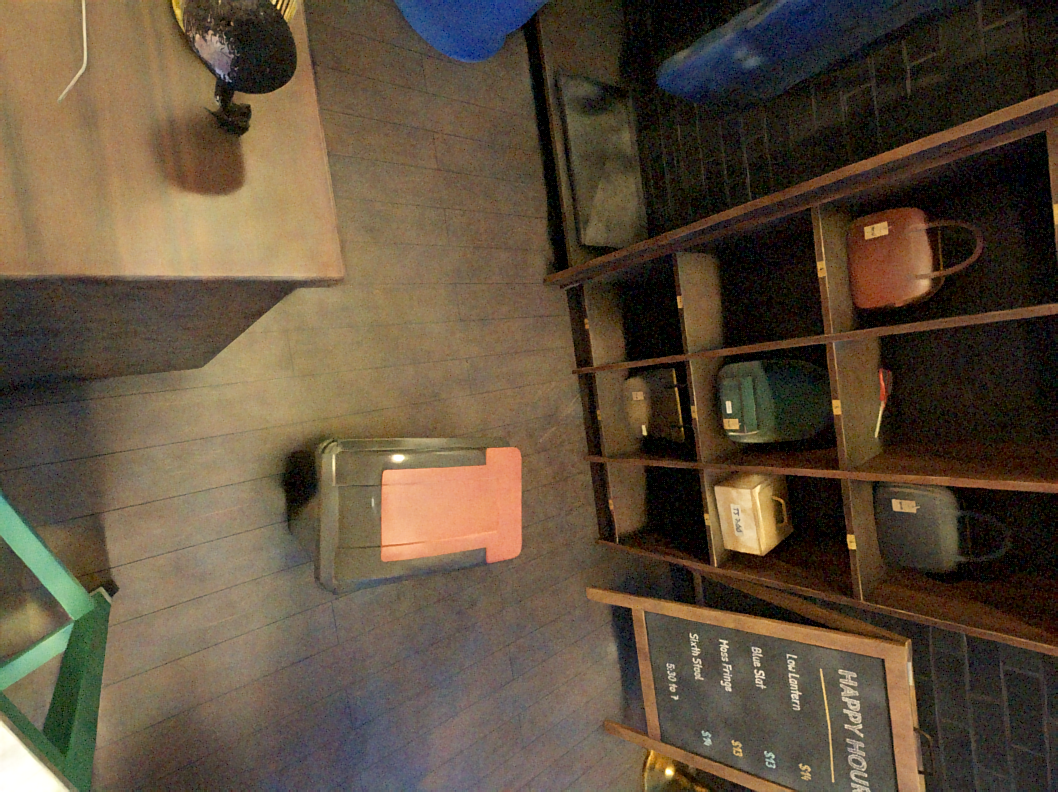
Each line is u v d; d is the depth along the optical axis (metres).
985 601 1.147
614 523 1.830
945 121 1.295
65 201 0.346
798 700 1.460
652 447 1.882
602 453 1.866
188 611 1.139
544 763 1.729
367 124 1.449
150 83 0.379
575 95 1.792
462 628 1.561
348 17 1.429
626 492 1.869
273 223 0.426
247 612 1.209
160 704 1.101
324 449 0.917
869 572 1.255
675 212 1.930
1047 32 1.140
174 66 0.388
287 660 1.258
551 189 1.871
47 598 1.000
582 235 1.750
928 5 1.142
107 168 0.361
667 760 2.063
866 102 1.418
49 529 1.006
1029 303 1.215
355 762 1.346
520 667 1.687
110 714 1.050
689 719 1.686
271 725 1.229
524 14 1.498
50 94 0.344
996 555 1.141
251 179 0.418
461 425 1.592
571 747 1.806
